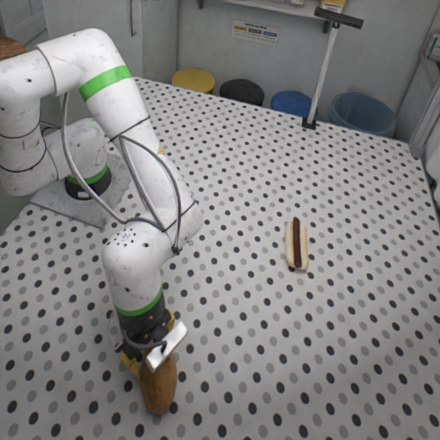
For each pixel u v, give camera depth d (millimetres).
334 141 1486
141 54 1980
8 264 1009
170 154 1381
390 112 2085
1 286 961
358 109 2261
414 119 1940
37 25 3668
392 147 1474
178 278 1001
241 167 1346
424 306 973
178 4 2389
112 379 811
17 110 759
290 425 763
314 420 771
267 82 2448
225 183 1280
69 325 894
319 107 2407
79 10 1977
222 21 2342
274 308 950
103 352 852
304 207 1214
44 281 977
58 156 1039
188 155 1382
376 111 2188
